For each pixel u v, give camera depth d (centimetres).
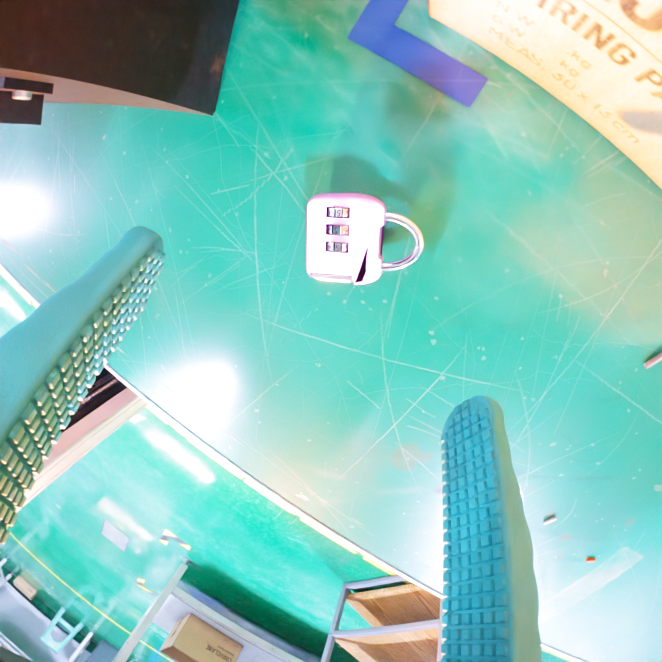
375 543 19.4
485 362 14.1
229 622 158.4
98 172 15.0
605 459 14.3
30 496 52.0
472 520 8.2
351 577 144.6
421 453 16.4
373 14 10.3
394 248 13.4
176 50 9.5
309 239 12.8
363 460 17.3
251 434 18.5
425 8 9.9
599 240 11.4
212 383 17.8
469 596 7.2
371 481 17.7
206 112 12.3
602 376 13.1
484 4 7.4
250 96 12.4
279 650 159.3
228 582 171.8
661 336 11.9
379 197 12.8
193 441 134.8
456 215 12.4
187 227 15.0
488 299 13.2
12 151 15.8
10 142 15.6
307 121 12.3
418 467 16.8
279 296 15.2
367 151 12.3
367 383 15.7
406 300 14.0
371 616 143.1
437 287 13.5
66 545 221.5
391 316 14.4
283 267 14.7
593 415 13.8
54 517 207.1
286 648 190.6
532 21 6.8
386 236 13.3
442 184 12.1
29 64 5.5
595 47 6.2
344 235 12.5
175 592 155.7
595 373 13.1
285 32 11.2
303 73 11.7
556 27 6.5
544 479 15.4
